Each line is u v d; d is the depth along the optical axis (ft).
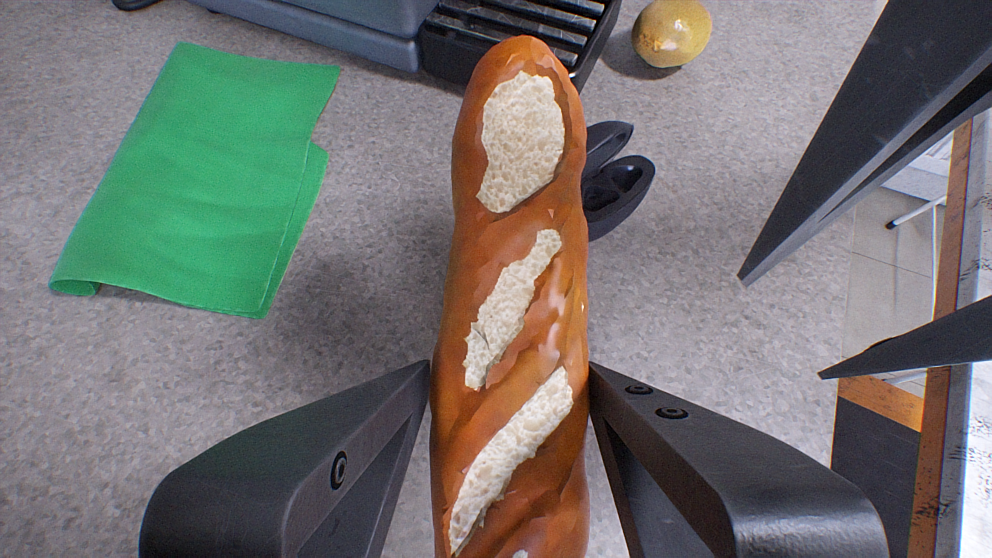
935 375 1.128
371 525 0.345
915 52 0.279
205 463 0.249
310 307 0.877
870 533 0.215
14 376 0.806
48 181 0.997
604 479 0.752
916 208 4.863
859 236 4.687
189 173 0.971
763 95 1.164
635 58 1.217
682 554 0.328
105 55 1.179
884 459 2.680
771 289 0.916
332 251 0.933
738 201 1.012
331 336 0.852
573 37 1.031
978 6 0.261
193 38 1.215
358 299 0.887
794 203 0.327
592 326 0.872
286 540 0.224
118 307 0.869
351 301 0.885
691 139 1.092
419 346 0.847
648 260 0.940
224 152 1.024
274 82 1.123
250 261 0.910
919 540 0.963
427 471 0.751
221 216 0.951
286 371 0.821
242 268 0.903
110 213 0.876
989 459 0.945
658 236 0.967
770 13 1.316
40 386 0.800
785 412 0.807
